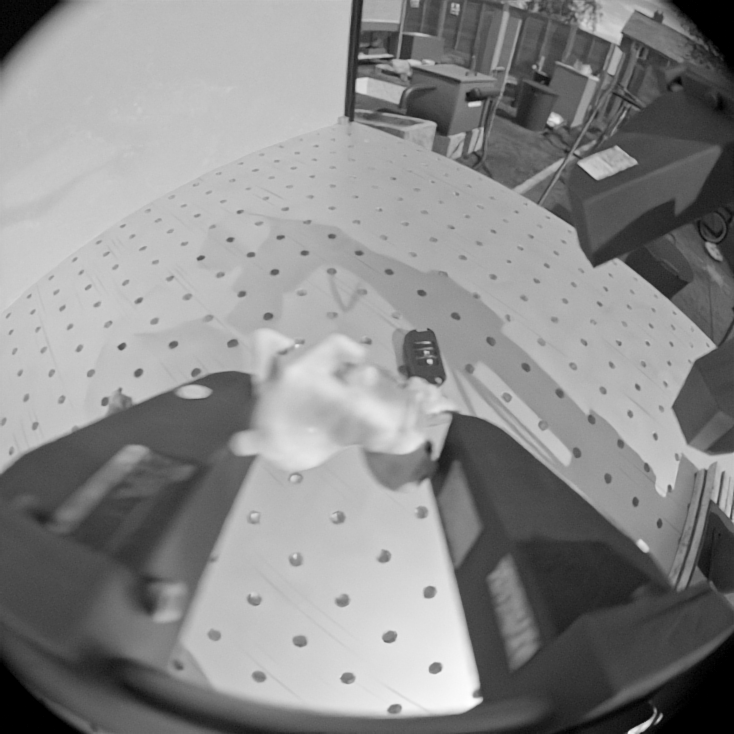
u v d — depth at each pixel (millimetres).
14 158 258
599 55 4125
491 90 1883
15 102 204
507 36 1805
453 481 85
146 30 284
